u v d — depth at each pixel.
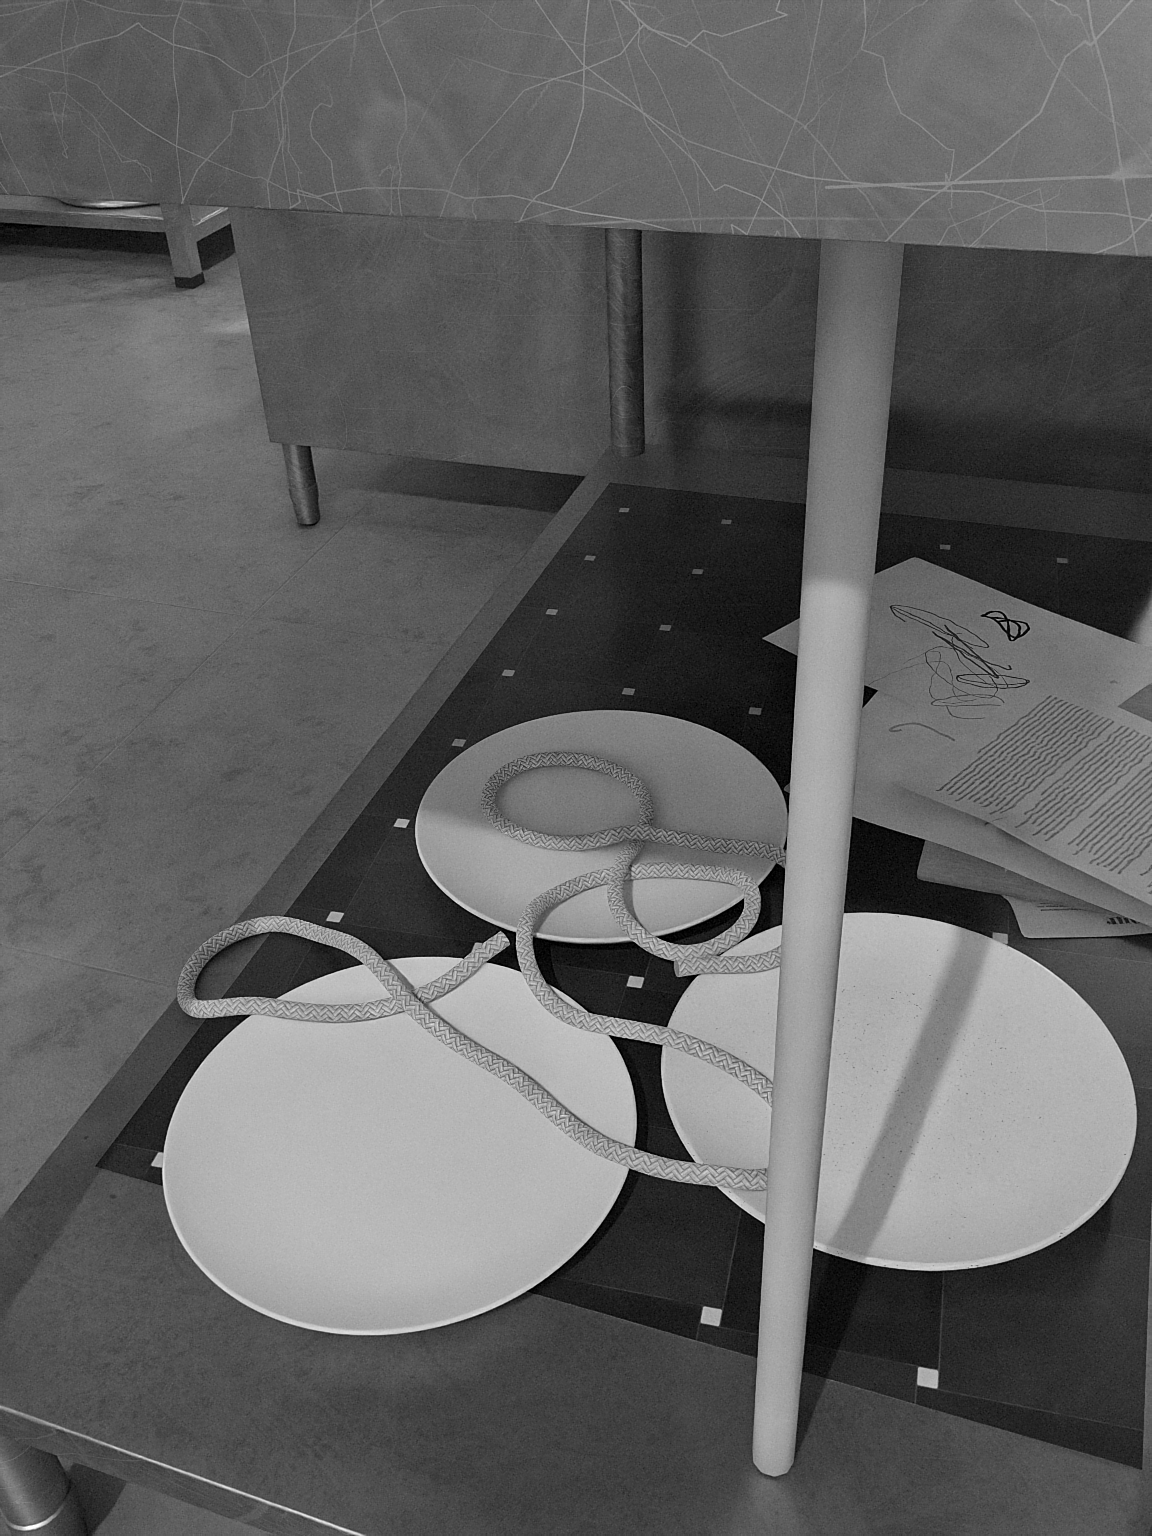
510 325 1.697
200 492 2.102
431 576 1.860
